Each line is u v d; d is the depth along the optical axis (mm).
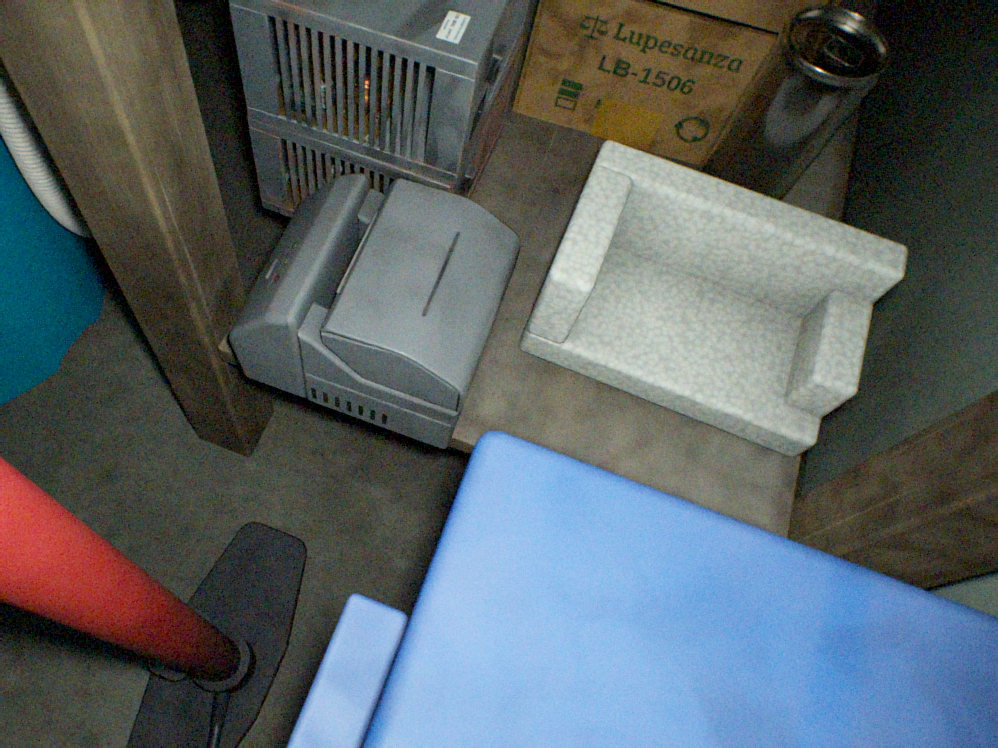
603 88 536
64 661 584
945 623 240
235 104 832
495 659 227
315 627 606
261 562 614
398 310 376
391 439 678
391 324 373
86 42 266
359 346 375
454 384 377
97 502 638
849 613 239
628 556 242
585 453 465
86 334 703
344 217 407
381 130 417
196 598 599
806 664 232
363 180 419
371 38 365
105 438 662
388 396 413
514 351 492
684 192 439
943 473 333
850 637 236
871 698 229
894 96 813
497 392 479
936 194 642
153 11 291
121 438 662
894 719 227
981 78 640
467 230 401
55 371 673
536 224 536
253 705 569
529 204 543
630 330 471
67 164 343
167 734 557
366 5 368
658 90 522
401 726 217
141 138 315
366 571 627
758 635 234
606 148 449
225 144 807
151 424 670
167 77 317
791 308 479
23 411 667
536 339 470
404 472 665
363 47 371
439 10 369
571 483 252
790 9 446
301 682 588
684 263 483
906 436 551
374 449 673
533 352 484
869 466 395
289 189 527
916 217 661
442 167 425
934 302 581
